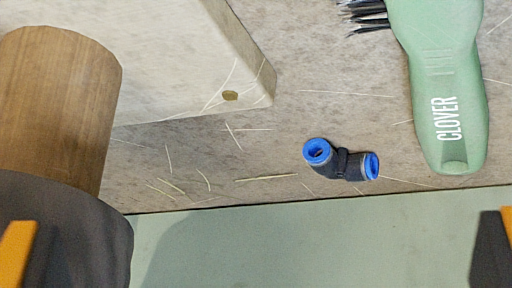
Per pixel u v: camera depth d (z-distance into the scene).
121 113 0.397
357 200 0.486
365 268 0.468
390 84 0.381
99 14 0.328
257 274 0.495
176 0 0.315
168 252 0.527
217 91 0.369
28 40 0.338
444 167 0.407
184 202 0.527
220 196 0.513
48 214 0.289
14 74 0.333
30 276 0.077
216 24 0.329
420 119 0.368
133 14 0.326
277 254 0.494
